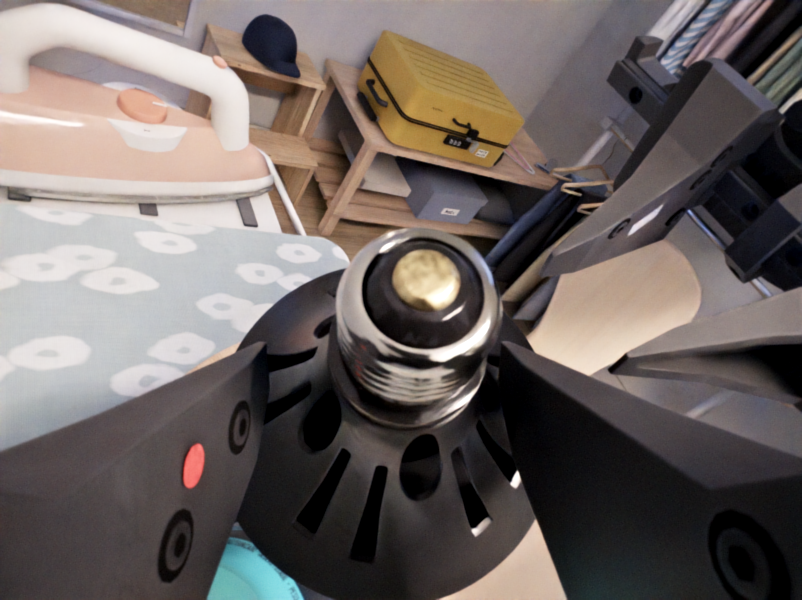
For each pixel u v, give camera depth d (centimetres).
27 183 45.6
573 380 8.1
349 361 7.0
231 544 22.1
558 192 207.5
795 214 16.3
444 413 7.8
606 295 28.6
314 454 9.7
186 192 54.5
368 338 6.2
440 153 193.8
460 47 222.9
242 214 58.4
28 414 34.1
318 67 206.2
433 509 10.0
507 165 223.4
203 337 44.0
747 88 16.3
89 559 5.1
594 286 28.7
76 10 42.3
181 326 43.7
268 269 52.7
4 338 36.3
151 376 39.7
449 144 190.3
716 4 147.0
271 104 211.0
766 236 17.3
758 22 153.1
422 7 203.0
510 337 12.8
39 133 43.9
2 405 33.7
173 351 41.9
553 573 31.5
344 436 8.9
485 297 6.5
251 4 179.6
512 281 223.5
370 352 6.3
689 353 14.1
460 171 240.0
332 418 9.5
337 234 211.5
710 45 148.9
